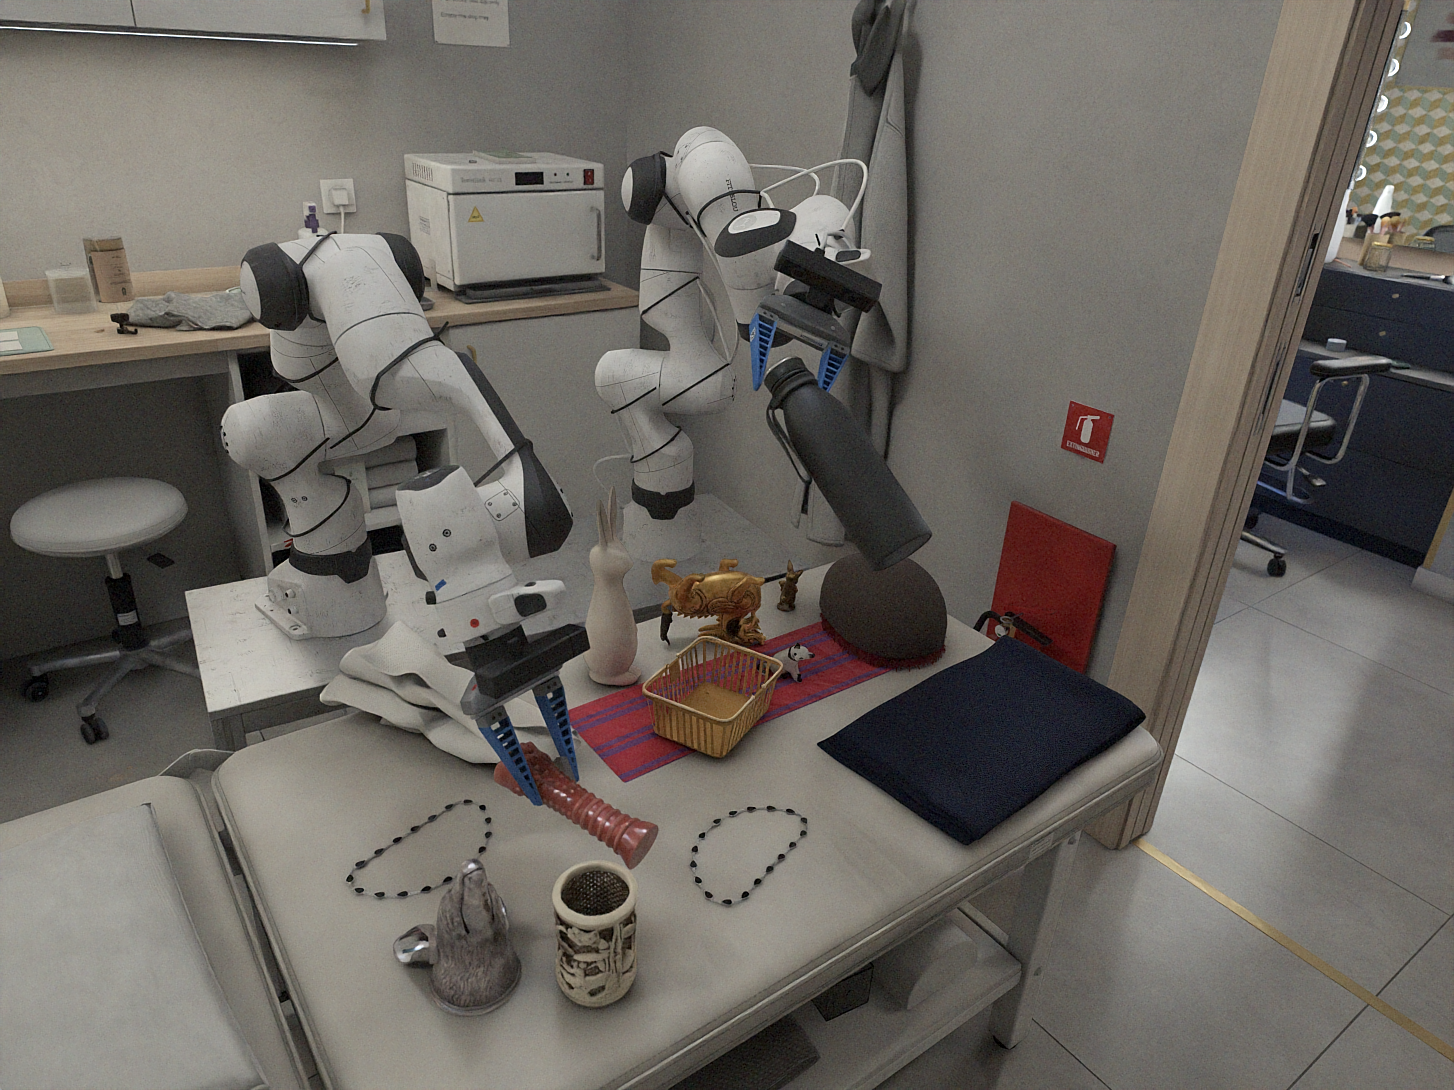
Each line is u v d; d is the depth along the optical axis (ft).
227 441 4.642
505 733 3.454
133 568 8.596
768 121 8.106
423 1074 2.945
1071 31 5.791
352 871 3.634
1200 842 6.973
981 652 5.235
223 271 8.137
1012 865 4.085
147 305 7.114
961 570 7.475
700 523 6.223
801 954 3.444
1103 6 5.602
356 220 8.654
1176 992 5.814
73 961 2.922
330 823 3.862
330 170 8.379
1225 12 5.086
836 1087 4.429
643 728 4.483
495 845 3.789
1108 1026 5.584
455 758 4.240
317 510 4.924
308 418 4.738
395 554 6.061
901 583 5.060
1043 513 6.658
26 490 7.896
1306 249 5.156
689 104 8.914
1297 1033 5.601
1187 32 5.261
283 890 3.578
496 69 8.866
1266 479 11.746
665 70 9.092
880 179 6.714
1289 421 10.299
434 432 8.633
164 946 3.039
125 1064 2.678
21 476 7.840
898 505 3.261
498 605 3.321
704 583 4.949
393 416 4.985
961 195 6.697
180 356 6.996
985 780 4.175
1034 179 6.212
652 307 5.596
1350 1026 5.659
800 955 3.441
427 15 8.365
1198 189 5.399
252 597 5.518
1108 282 5.958
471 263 8.207
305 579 5.098
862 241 6.997
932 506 7.572
